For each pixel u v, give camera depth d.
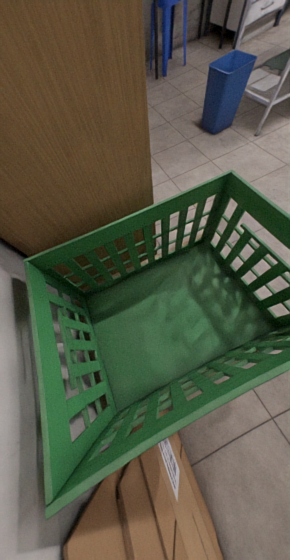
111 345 0.515
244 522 0.635
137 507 0.361
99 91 0.260
